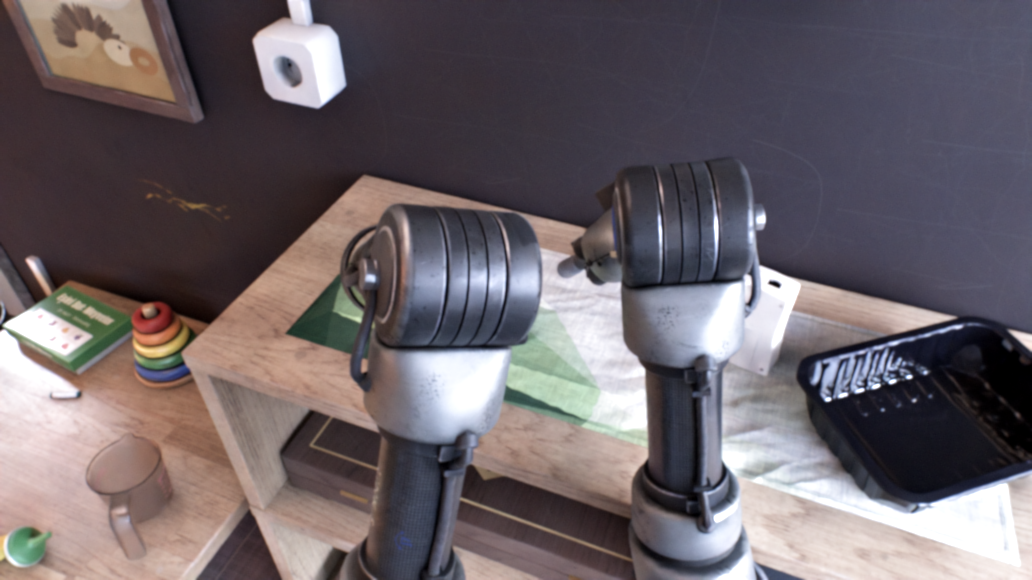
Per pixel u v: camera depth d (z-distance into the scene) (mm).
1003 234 706
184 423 1142
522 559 818
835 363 653
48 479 1065
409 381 363
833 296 791
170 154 1082
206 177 1085
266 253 1149
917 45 630
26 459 1090
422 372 364
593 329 745
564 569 797
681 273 420
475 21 766
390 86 859
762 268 663
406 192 924
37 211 1314
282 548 956
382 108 884
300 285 790
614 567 776
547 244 850
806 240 786
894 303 784
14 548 942
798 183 748
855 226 756
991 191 684
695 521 481
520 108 813
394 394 367
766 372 693
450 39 790
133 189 1169
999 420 665
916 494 547
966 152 670
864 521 590
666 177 412
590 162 824
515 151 852
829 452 638
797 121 709
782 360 718
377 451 880
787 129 717
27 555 951
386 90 864
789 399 681
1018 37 600
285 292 781
